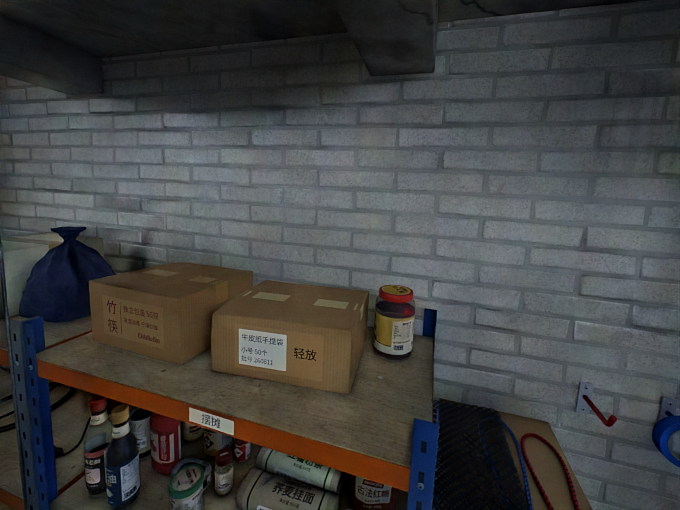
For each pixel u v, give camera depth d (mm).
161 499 746
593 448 785
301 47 889
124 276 774
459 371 859
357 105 864
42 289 805
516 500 547
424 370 685
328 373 591
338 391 591
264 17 795
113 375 613
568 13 701
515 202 774
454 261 834
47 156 1242
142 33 910
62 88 1081
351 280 926
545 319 784
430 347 792
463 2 696
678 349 710
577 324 763
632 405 750
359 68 851
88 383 616
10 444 879
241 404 548
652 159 687
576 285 757
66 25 885
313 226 942
